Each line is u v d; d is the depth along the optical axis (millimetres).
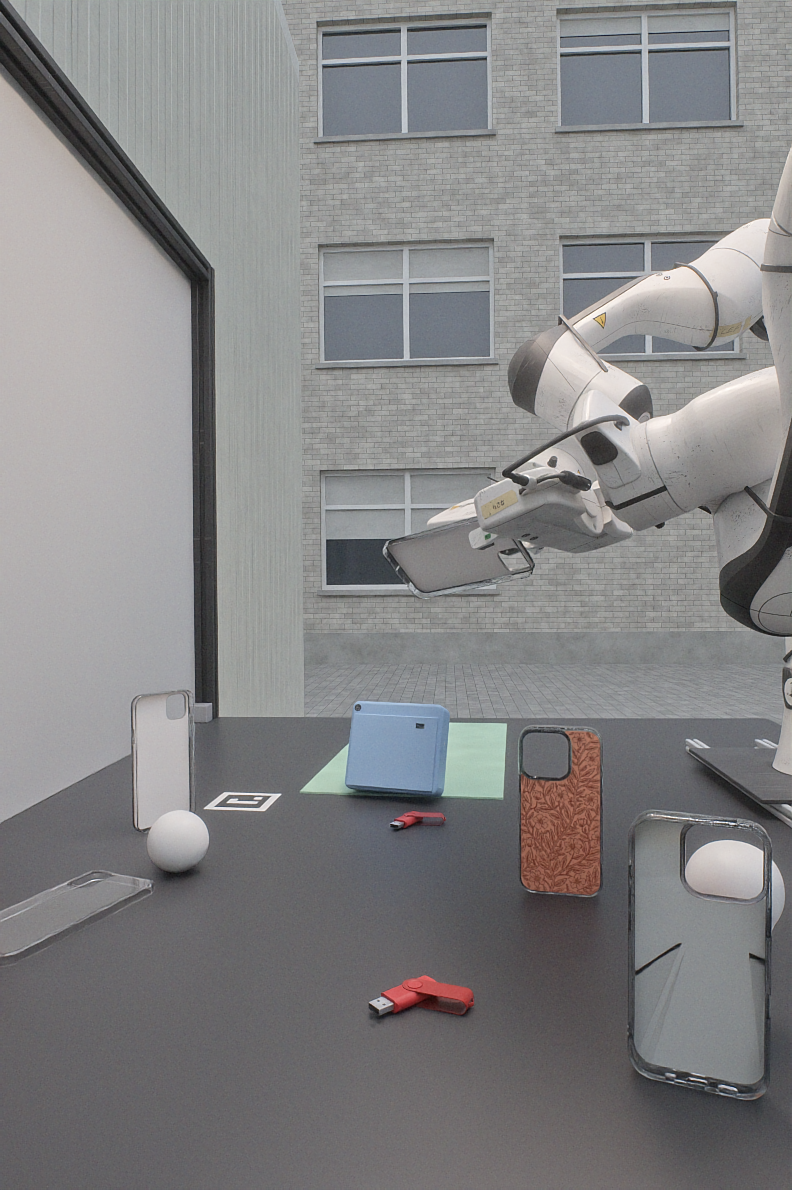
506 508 680
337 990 557
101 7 1542
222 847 863
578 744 717
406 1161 389
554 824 723
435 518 982
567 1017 519
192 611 1671
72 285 1145
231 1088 447
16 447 996
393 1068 465
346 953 613
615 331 1012
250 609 2707
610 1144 399
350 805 1024
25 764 1011
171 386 1552
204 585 1686
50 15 1341
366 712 1082
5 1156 392
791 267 515
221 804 1031
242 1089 446
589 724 1588
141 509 1399
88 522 1194
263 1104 433
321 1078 456
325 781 1137
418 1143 402
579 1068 463
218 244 2348
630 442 676
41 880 767
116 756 1287
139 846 867
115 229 1292
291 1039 496
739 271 962
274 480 3095
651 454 661
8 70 969
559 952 611
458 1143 401
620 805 1012
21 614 1005
